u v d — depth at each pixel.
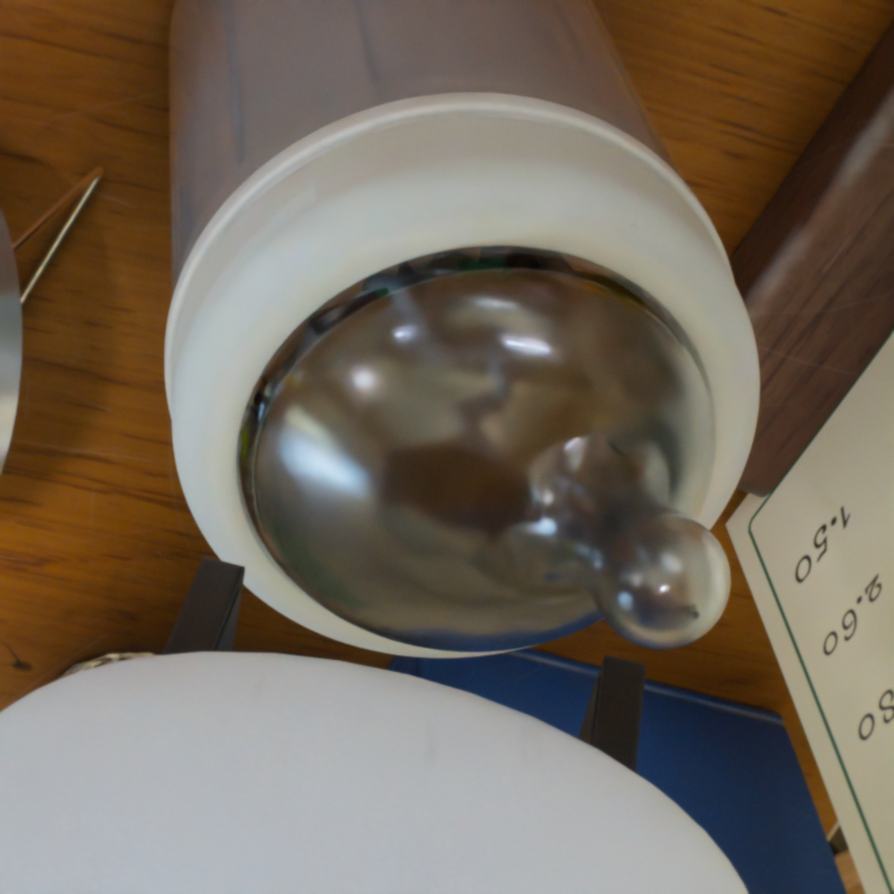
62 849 0.132
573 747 0.151
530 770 0.145
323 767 0.139
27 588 0.379
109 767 0.139
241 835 0.132
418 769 0.140
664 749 0.396
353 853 0.132
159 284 0.342
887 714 0.310
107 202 0.330
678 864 0.146
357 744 0.141
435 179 0.204
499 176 0.204
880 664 0.317
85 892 0.128
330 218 0.204
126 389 0.354
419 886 0.131
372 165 0.208
